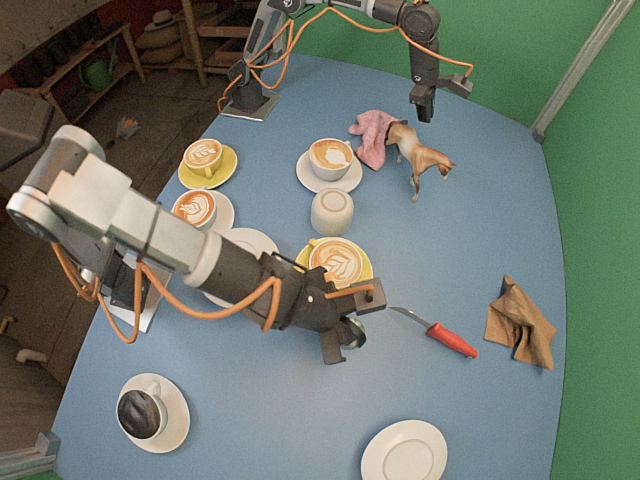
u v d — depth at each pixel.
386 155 0.731
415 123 0.800
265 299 0.297
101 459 0.378
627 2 0.352
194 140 1.740
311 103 0.822
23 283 1.247
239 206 0.648
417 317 0.507
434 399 0.467
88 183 0.192
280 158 0.715
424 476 0.346
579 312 0.488
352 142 0.747
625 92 0.401
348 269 0.519
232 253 0.274
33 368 0.940
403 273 0.585
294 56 0.968
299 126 0.771
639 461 0.217
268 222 0.631
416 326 0.535
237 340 0.517
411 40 0.411
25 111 0.891
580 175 0.579
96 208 0.195
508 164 0.750
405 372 0.494
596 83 0.504
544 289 0.566
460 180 0.705
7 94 0.829
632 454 0.231
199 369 0.488
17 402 0.613
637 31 0.346
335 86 0.871
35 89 1.100
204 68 1.855
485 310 0.547
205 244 0.263
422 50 0.407
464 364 0.496
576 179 0.597
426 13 0.355
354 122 0.786
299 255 0.576
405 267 0.591
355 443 0.434
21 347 1.048
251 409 0.460
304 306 0.344
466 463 0.401
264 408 0.462
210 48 2.002
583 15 0.451
